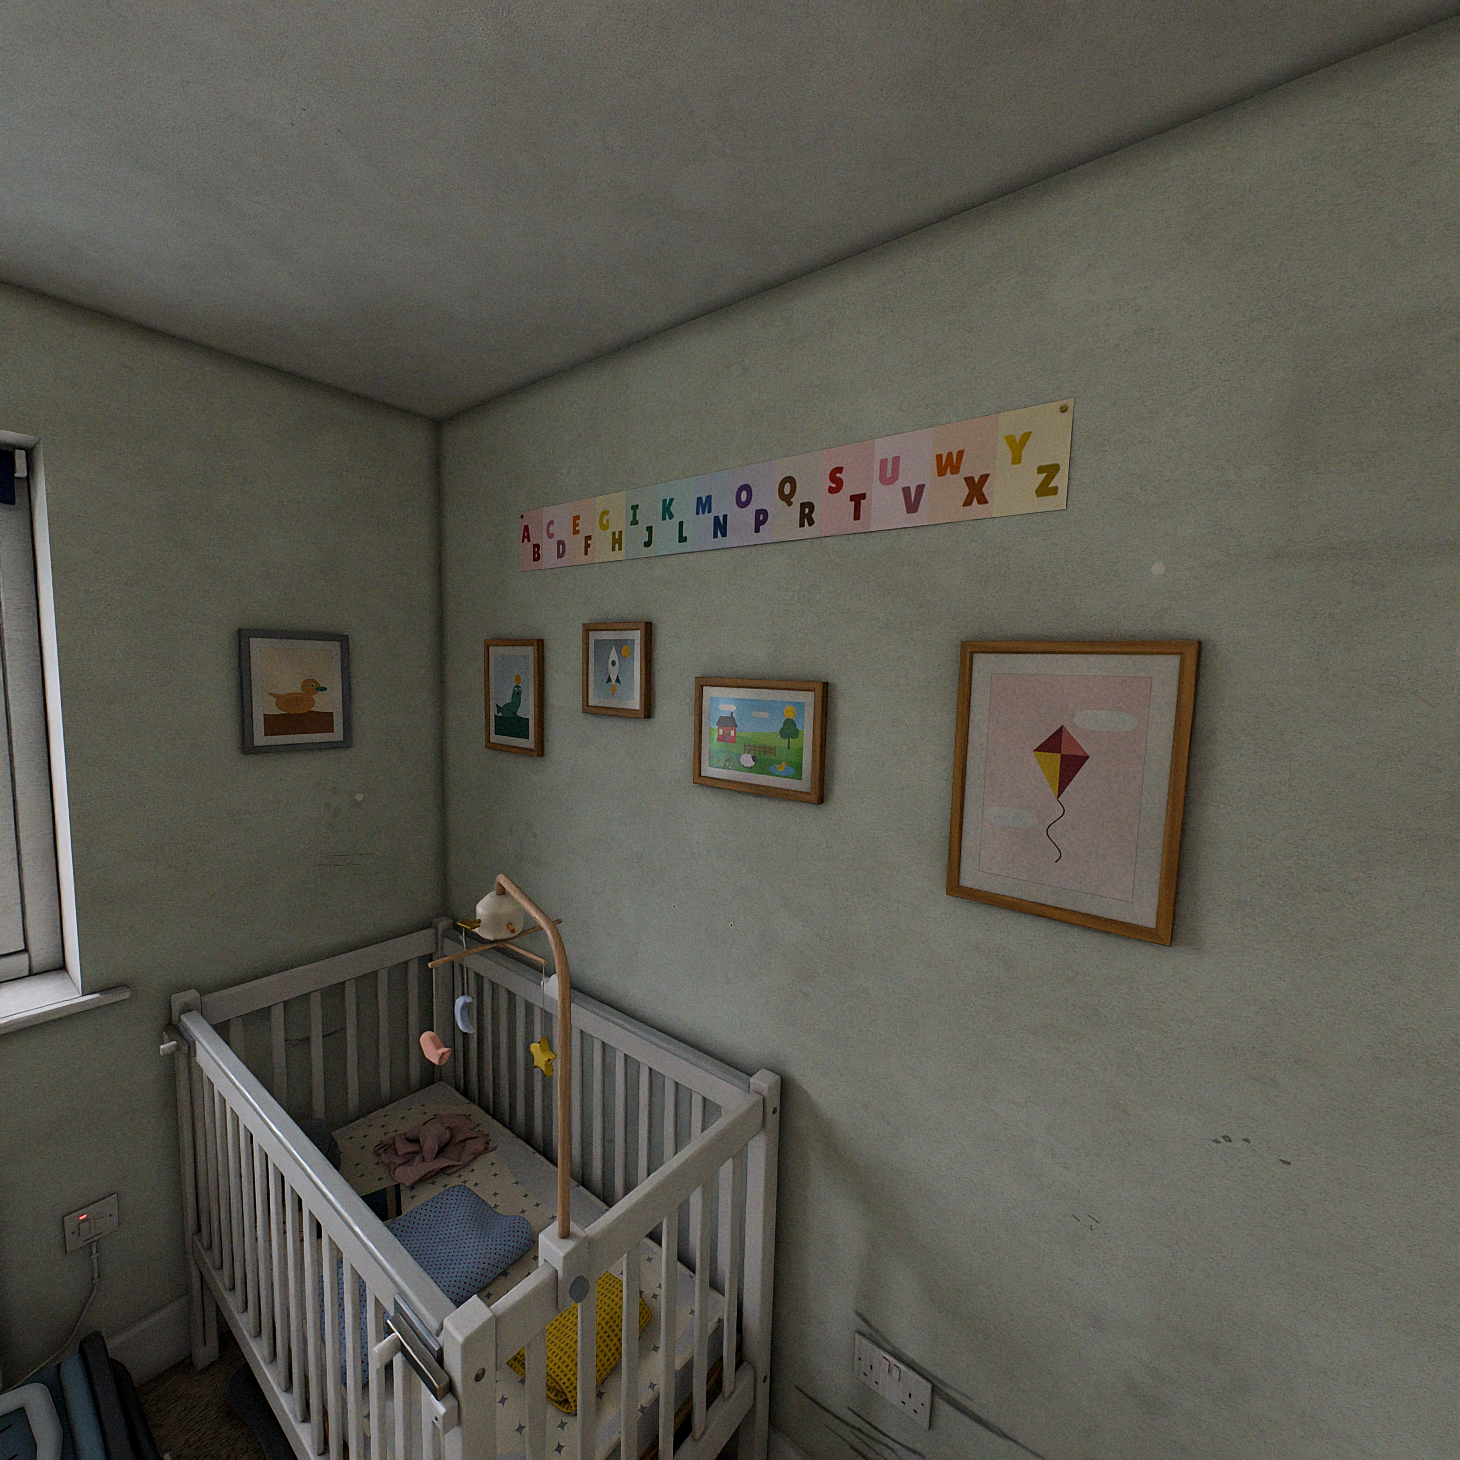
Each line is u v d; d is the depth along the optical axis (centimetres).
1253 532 81.0
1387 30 70.2
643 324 134.8
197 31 74.0
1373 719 75.5
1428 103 70.1
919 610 107.5
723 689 131.5
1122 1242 94.7
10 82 81.4
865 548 112.7
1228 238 80.8
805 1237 129.2
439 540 196.2
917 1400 115.3
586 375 152.9
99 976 144.6
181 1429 146.7
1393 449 73.2
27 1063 136.9
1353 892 77.4
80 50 76.8
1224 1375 88.1
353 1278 98.8
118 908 146.2
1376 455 74.0
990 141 86.3
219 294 128.0
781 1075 130.4
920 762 109.0
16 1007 137.2
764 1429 133.9
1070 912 94.6
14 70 79.7
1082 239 90.3
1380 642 74.7
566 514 160.0
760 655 127.4
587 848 162.9
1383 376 73.3
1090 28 70.9
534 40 74.0
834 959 121.3
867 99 80.4
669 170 92.8
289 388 163.4
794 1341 132.4
